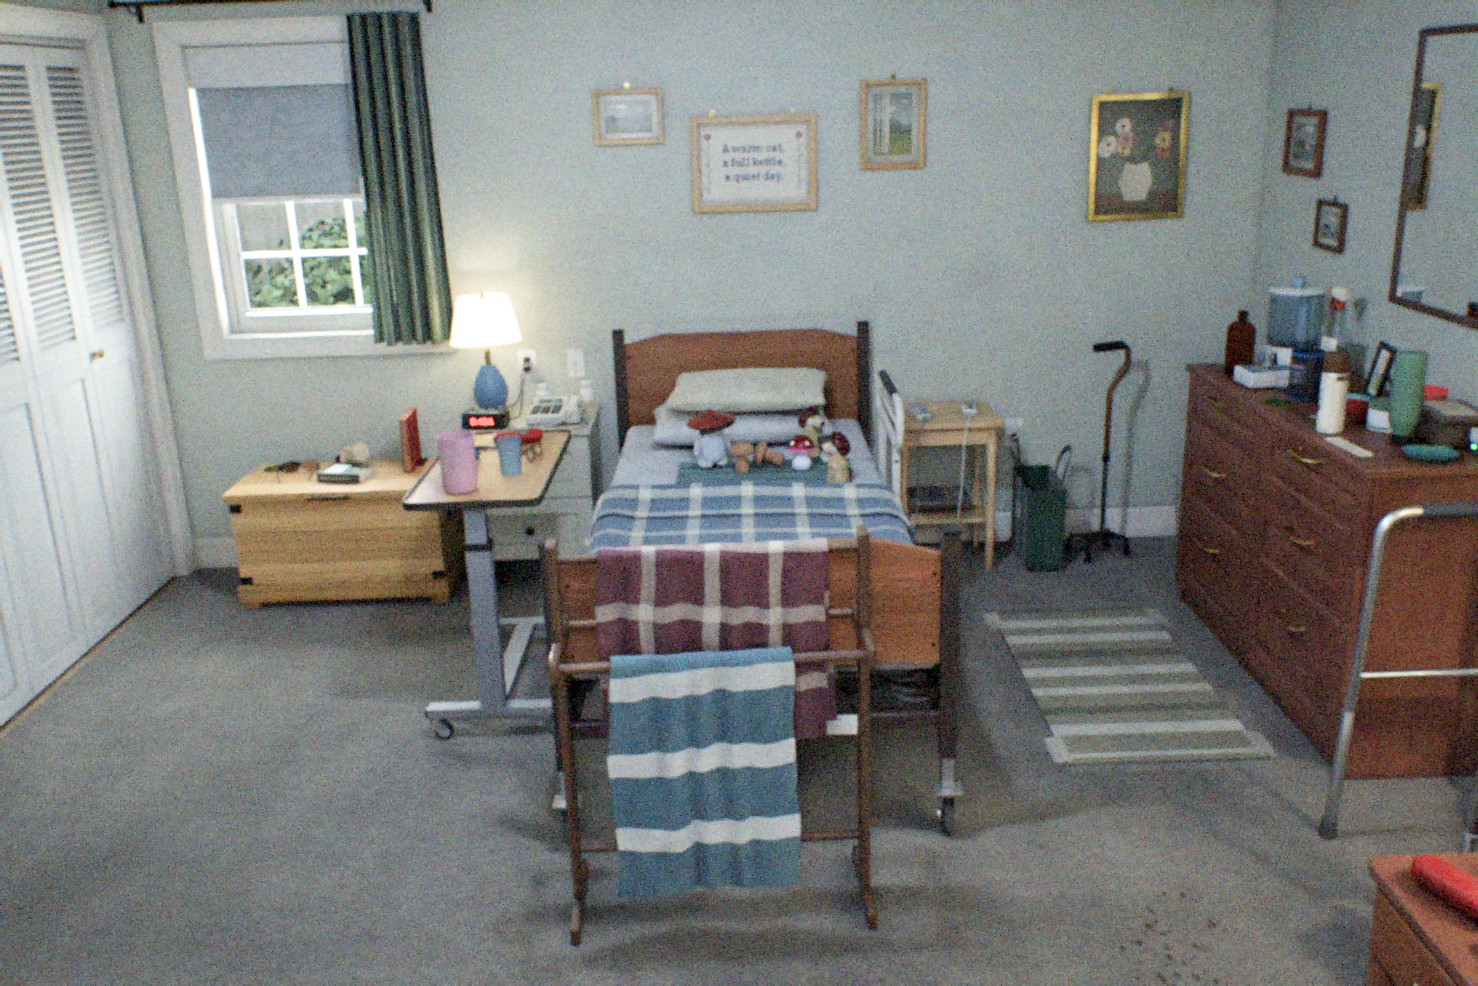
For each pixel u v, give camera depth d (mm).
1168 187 4862
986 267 4956
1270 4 4677
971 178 4856
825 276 4964
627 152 4823
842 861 3128
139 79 4738
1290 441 3594
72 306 4457
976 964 2745
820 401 4511
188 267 4944
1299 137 4516
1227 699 3872
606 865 3146
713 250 4933
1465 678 3321
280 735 3856
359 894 3065
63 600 4346
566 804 2868
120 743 3842
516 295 4981
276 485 4771
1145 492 5230
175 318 5002
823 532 3683
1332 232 4291
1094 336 5038
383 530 4732
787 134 4799
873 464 4393
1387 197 3937
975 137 4812
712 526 3768
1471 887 1892
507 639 4486
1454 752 3384
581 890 2935
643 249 4930
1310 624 3505
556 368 5067
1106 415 4910
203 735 3873
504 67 4731
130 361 4877
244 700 4093
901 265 4953
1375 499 3175
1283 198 4680
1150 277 4970
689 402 4565
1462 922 1879
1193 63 4737
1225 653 4180
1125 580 4819
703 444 4330
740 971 2749
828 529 3707
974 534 5210
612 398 5104
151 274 4951
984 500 5238
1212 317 5018
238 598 4951
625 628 2768
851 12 4679
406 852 3230
